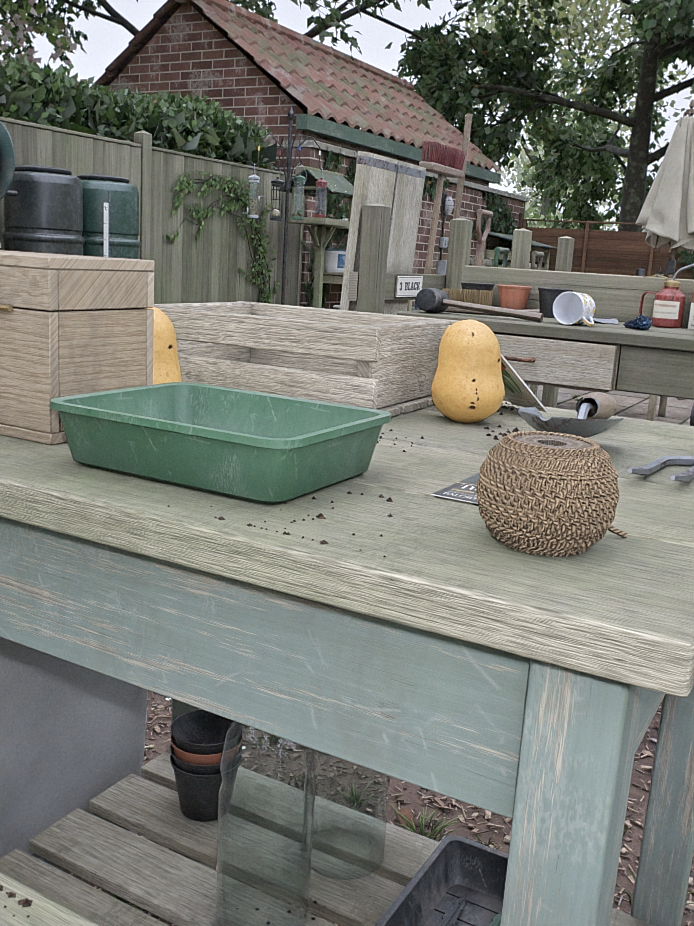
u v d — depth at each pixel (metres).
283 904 0.992
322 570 0.477
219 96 7.496
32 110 4.846
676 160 7.528
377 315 1.061
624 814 0.491
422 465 0.699
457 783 0.512
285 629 0.554
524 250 4.203
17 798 1.154
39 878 1.009
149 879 1.019
